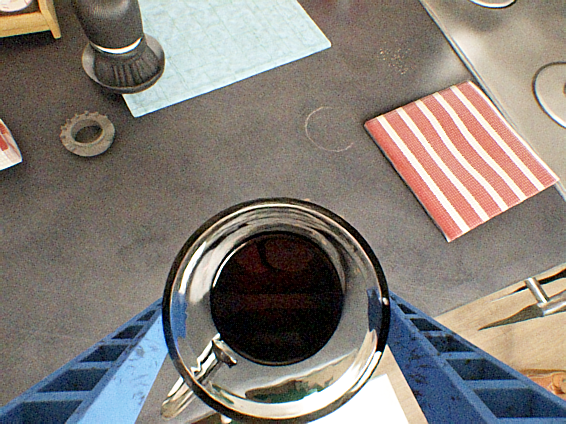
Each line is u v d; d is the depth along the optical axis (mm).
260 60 499
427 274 404
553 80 538
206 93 471
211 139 444
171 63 480
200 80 474
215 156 435
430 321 116
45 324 344
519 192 447
